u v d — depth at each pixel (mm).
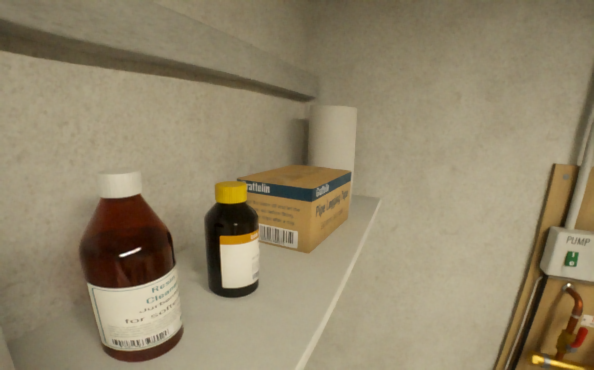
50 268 248
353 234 526
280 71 584
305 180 469
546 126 627
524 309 720
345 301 944
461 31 654
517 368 757
